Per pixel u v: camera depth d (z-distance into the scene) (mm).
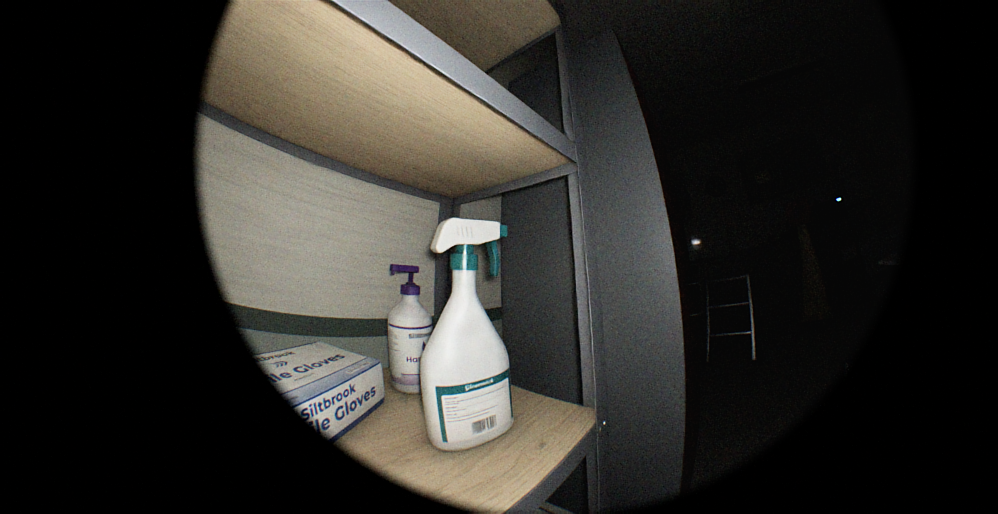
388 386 197
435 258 433
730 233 2323
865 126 1383
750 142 2704
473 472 86
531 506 61
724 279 1607
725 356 1304
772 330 1377
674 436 216
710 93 2136
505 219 636
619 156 509
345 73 156
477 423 137
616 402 304
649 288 375
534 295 500
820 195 1884
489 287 532
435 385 141
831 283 1192
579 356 386
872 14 760
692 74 1895
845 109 1840
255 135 183
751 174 2339
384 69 163
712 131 2879
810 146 1931
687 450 227
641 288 383
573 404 212
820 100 2095
